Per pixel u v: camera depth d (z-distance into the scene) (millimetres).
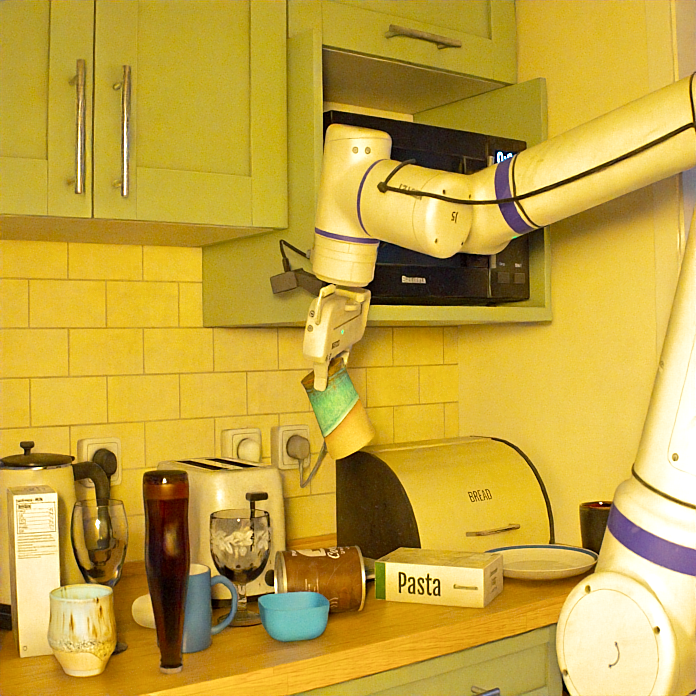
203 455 1914
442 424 2280
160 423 1861
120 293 1816
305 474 2054
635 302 1893
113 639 1247
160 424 1861
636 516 1067
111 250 1807
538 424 2107
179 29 1546
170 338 1876
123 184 1435
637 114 1253
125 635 1429
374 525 1913
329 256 1457
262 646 1380
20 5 1390
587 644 1096
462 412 2304
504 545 1950
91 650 1218
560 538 2054
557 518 2061
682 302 1051
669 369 1060
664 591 1047
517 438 2158
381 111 2198
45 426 1727
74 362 1761
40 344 1723
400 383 2207
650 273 1863
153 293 1856
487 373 2235
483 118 2048
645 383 1874
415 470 1915
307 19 1683
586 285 1995
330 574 1517
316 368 1475
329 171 1445
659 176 1271
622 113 1276
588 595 1096
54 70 1414
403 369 2213
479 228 1441
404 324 2027
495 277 1850
